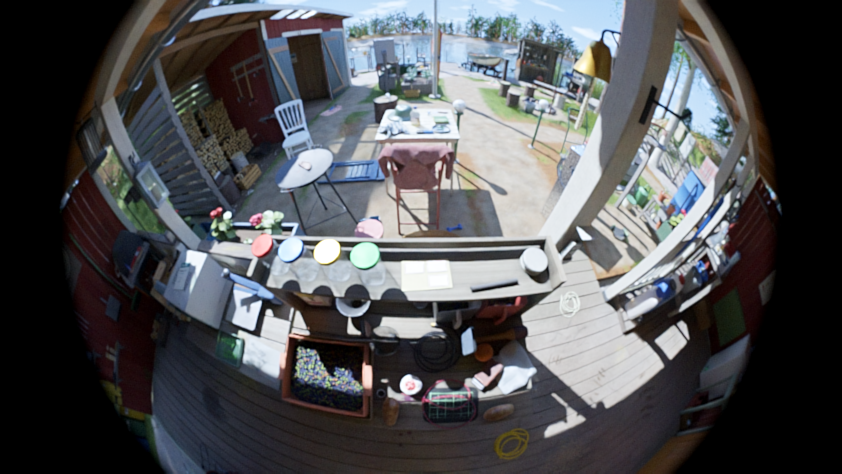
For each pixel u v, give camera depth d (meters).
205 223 1.770
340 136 3.239
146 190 0.329
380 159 1.400
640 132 0.241
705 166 1.026
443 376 0.567
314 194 2.280
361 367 0.564
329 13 3.083
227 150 2.592
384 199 2.189
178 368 0.699
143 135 0.789
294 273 0.517
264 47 1.915
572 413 0.778
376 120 3.490
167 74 0.827
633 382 0.738
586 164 0.389
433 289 0.495
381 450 0.747
